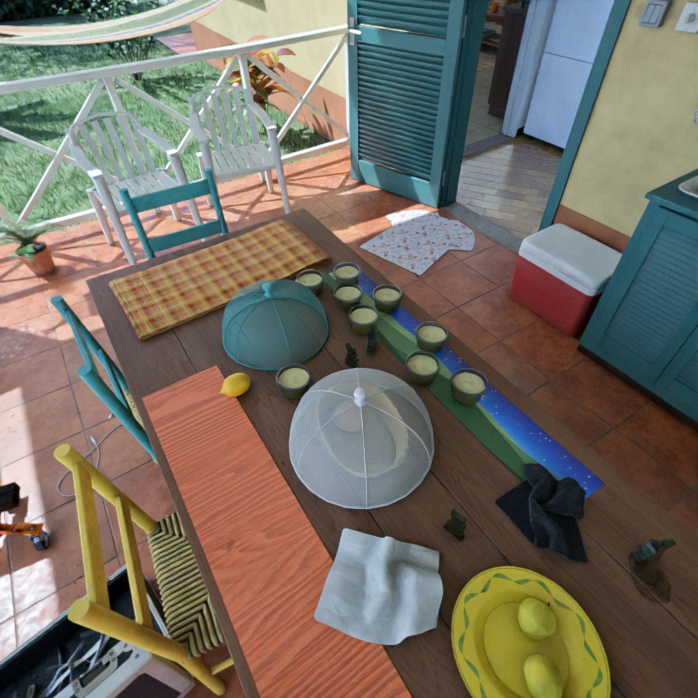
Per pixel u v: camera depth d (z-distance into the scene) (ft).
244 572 3.043
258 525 3.258
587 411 6.819
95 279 5.394
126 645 3.354
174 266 5.428
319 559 3.083
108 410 7.115
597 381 7.211
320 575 3.013
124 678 3.228
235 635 2.806
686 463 6.199
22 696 4.468
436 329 4.430
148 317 4.788
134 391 4.177
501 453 3.607
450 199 11.213
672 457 6.264
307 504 3.363
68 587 5.354
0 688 4.480
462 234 10.253
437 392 4.051
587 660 2.621
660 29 6.153
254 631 2.808
